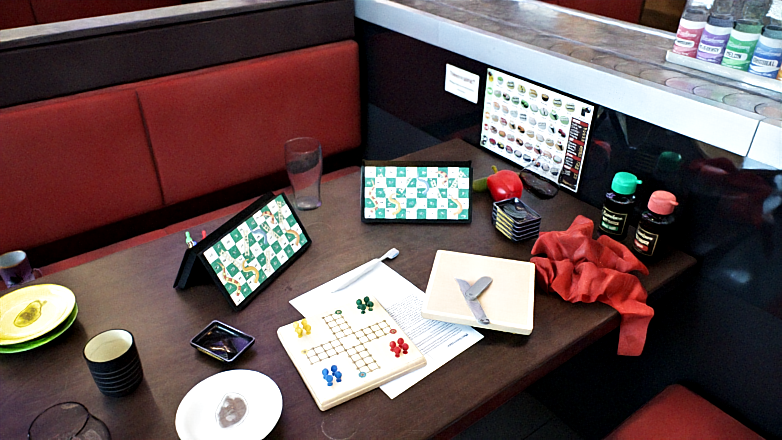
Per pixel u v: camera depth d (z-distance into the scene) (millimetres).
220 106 1711
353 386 890
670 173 1197
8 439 833
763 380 1183
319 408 879
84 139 1525
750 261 1122
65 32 1424
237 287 1068
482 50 1486
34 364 953
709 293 1217
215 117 1716
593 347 1544
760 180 1057
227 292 1046
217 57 1678
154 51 1567
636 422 1204
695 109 1091
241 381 894
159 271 1161
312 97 1887
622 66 1266
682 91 1127
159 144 1653
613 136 1278
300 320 1012
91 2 2922
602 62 1289
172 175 1718
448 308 1010
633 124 1229
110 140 1566
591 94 1265
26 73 1413
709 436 1168
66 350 979
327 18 1834
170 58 1601
